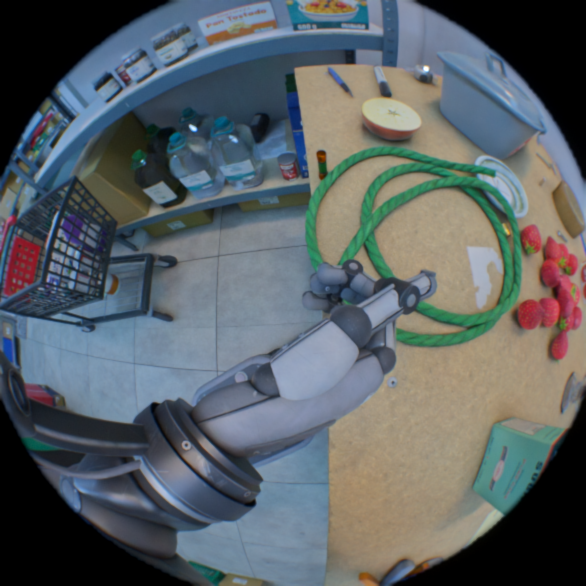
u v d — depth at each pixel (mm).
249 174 847
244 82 803
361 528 145
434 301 196
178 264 1259
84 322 1083
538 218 188
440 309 184
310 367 80
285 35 303
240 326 1113
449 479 144
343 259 203
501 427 134
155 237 1346
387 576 82
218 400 80
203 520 50
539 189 195
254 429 74
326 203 237
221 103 911
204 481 56
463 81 152
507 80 102
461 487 136
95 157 654
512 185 194
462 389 170
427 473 153
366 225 201
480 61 117
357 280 122
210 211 1259
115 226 748
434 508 135
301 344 86
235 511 56
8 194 902
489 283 188
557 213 179
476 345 178
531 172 204
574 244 159
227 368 1073
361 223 226
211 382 826
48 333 1413
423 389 179
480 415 158
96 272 696
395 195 228
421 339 180
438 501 137
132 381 1135
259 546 759
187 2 217
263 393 82
